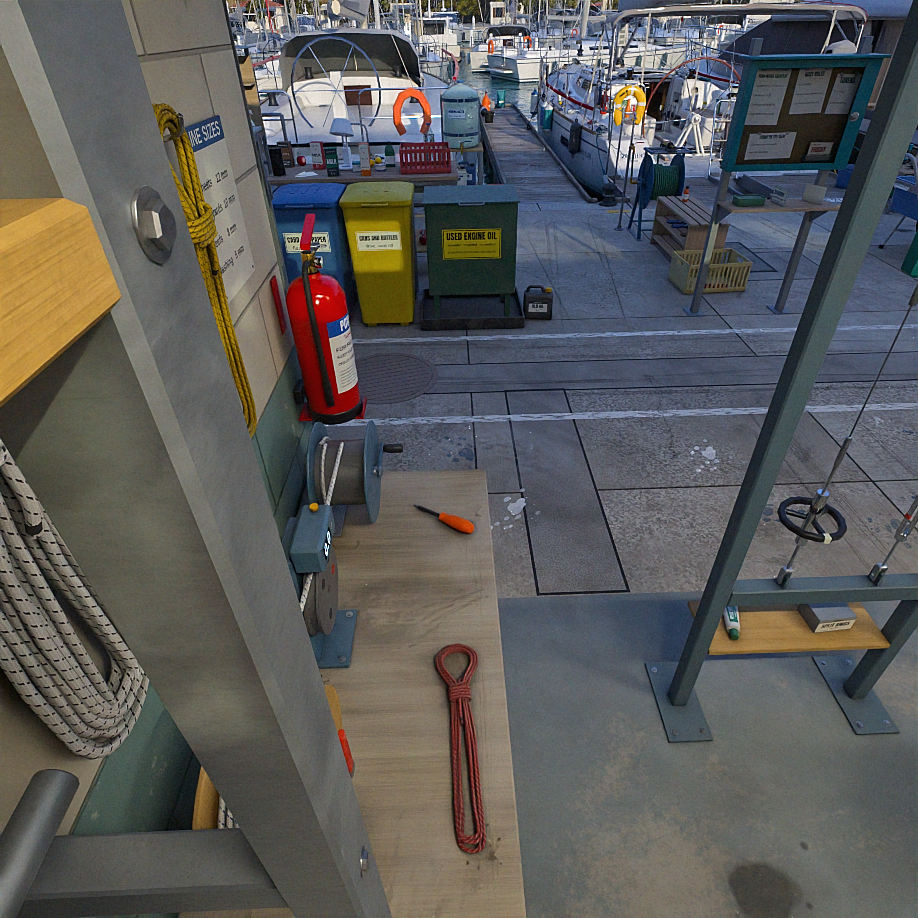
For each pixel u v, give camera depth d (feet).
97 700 2.016
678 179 18.472
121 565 0.491
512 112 45.267
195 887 1.010
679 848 5.236
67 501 0.446
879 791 5.597
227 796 0.756
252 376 4.126
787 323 14.024
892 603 7.368
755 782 5.676
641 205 19.025
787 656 6.781
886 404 11.081
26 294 0.278
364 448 4.258
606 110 26.707
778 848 5.226
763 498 4.479
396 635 4.008
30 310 0.280
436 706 3.592
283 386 4.861
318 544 3.225
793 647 5.692
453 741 3.379
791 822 5.393
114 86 0.351
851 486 9.192
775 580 5.272
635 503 8.936
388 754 3.361
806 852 5.199
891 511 8.722
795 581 5.259
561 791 5.633
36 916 1.055
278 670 0.627
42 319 0.288
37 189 0.314
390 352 13.070
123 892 1.007
